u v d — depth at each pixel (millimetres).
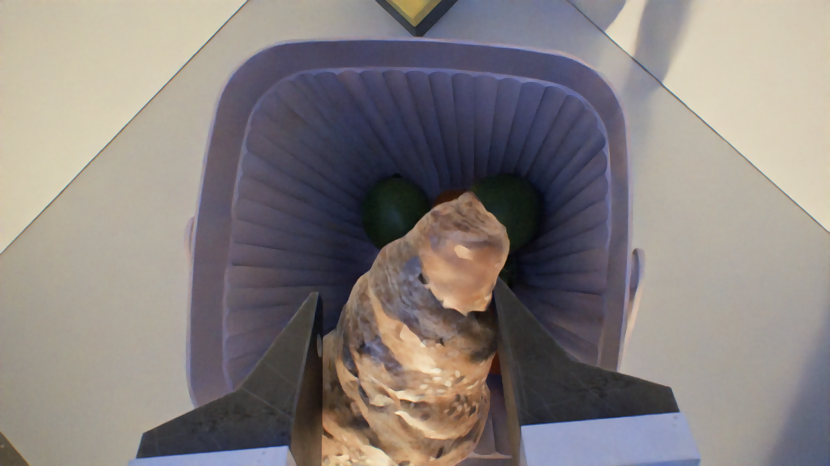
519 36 617
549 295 503
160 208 636
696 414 575
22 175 585
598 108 332
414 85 370
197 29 619
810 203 561
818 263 575
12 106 515
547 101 365
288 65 343
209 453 151
